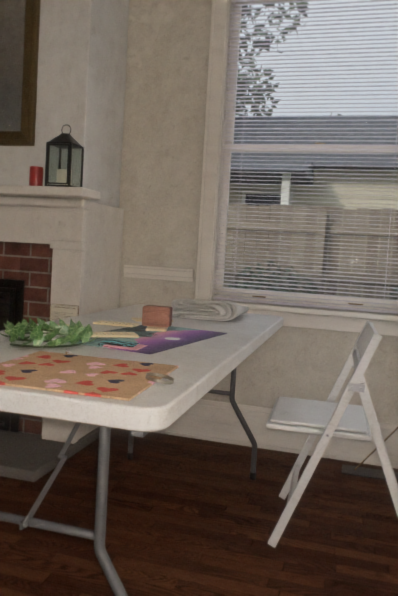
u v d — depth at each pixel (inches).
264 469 108.72
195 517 87.33
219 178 122.05
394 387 113.42
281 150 119.44
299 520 88.38
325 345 116.68
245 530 84.14
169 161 123.94
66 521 83.67
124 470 104.20
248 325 91.17
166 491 96.16
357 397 115.41
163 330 77.77
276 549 79.18
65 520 83.96
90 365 52.53
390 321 112.58
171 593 67.57
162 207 124.80
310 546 80.56
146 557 75.16
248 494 96.90
